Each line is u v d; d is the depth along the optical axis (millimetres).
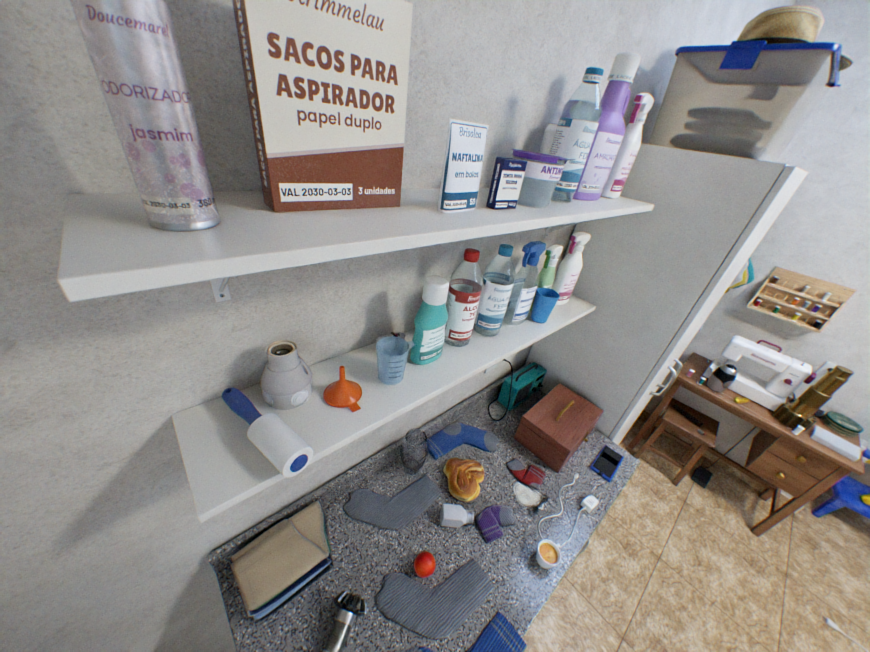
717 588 1731
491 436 1256
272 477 493
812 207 1762
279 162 381
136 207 354
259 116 353
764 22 863
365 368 727
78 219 306
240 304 549
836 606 1734
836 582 1839
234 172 454
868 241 1657
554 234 1157
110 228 299
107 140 363
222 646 1039
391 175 480
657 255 1041
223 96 409
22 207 347
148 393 522
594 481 1162
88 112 345
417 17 512
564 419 1217
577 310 1124
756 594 1732
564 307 1130
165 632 828
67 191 362
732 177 863
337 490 980
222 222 351
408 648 733
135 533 631
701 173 907
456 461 1106
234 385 616
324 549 802
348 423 595
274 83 343
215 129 419
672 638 1525
